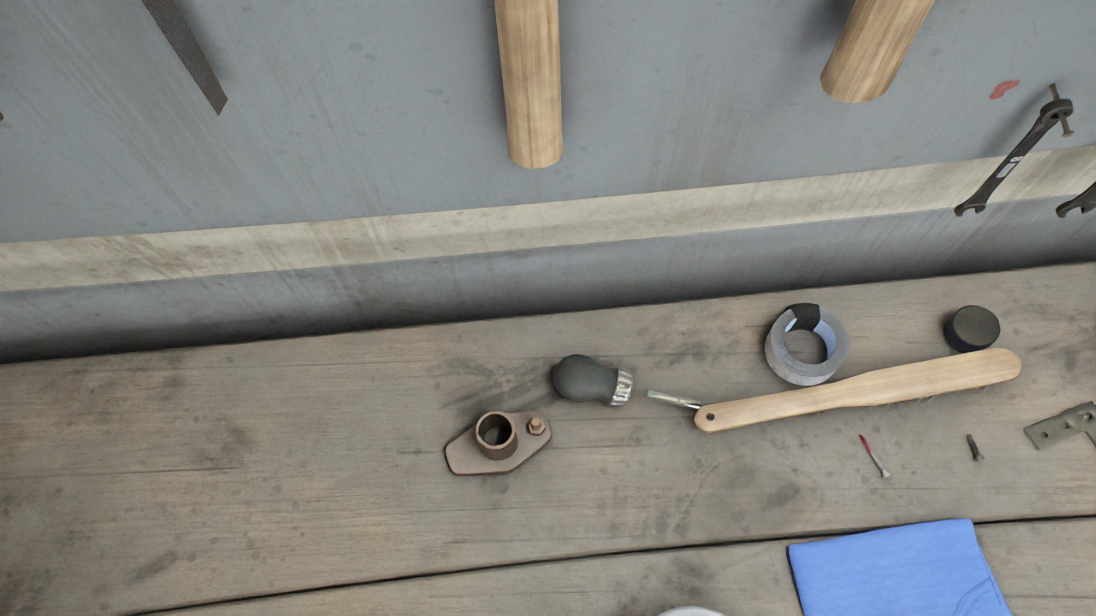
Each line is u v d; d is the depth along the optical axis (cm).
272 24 46.6
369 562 76.6
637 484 78.9
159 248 70.8
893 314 84.5
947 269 90.6
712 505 78.3
